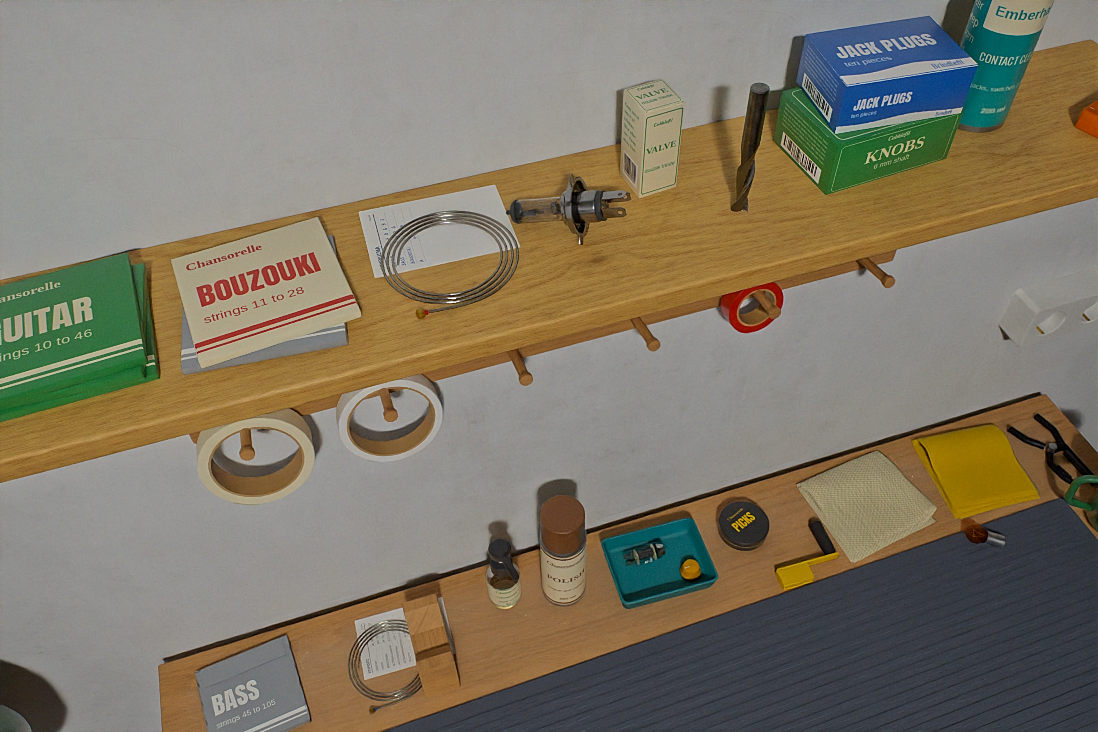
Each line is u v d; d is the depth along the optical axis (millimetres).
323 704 1027
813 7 711
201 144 630
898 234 669
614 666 1046
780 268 654
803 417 1157
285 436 872
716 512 1178
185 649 1085
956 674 1032
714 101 747
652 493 1173
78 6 542
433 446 957
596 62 684
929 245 981
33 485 813
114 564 928
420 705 1025
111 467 828
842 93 647
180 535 929
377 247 666
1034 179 703
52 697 1068
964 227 689
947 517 1167
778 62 739
